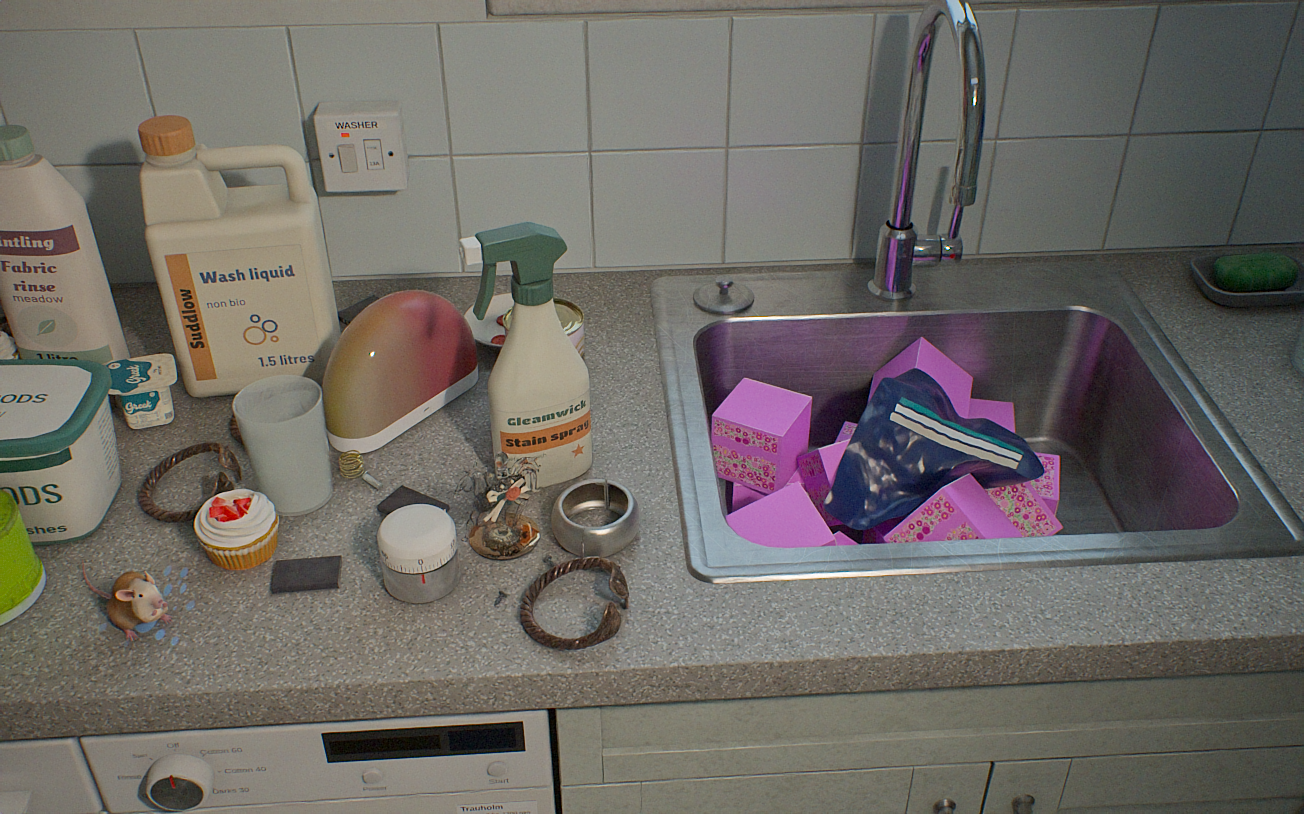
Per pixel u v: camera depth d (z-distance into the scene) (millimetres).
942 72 1381
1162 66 1394
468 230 1452
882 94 1391
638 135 1399
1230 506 1170
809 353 1429
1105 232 1515
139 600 986
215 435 1234
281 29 1306
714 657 1000
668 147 1410
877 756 1136
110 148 1368
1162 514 1295
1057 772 1166
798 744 1120
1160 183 1478
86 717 980
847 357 1435
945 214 1482
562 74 1353
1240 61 1397
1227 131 1449
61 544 1109
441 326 1223
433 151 1394
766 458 1287
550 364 1102
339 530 1122
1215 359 1339
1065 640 1015
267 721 997
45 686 979
